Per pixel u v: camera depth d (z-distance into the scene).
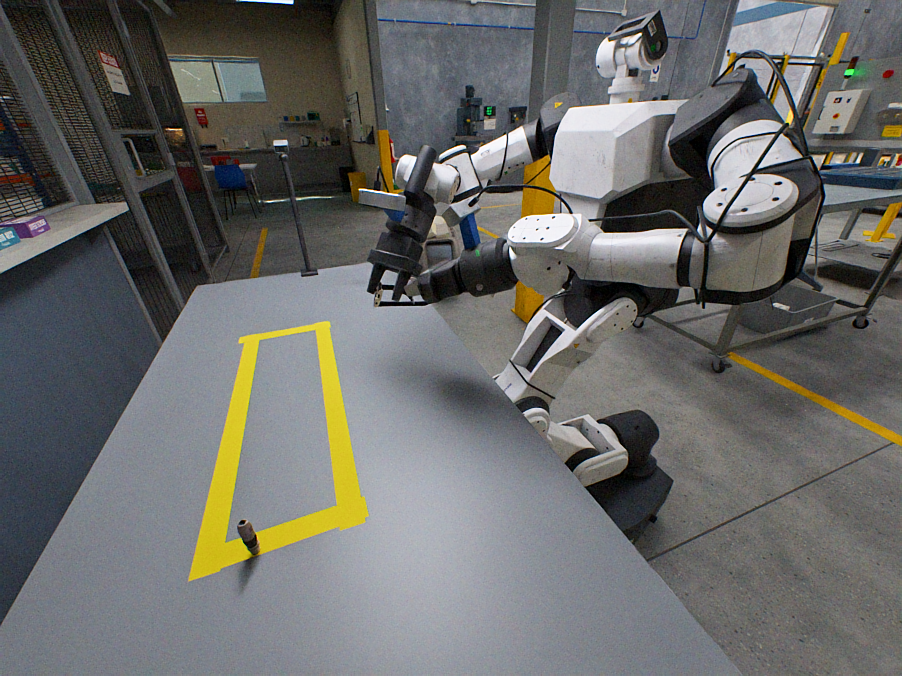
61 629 0.406
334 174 8.616
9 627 0.409
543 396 0.961
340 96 8.433
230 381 0.803
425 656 0.377
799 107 13.288
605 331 0.874
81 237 1.591
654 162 0.648
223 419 0.697
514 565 0.453
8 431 1.060
